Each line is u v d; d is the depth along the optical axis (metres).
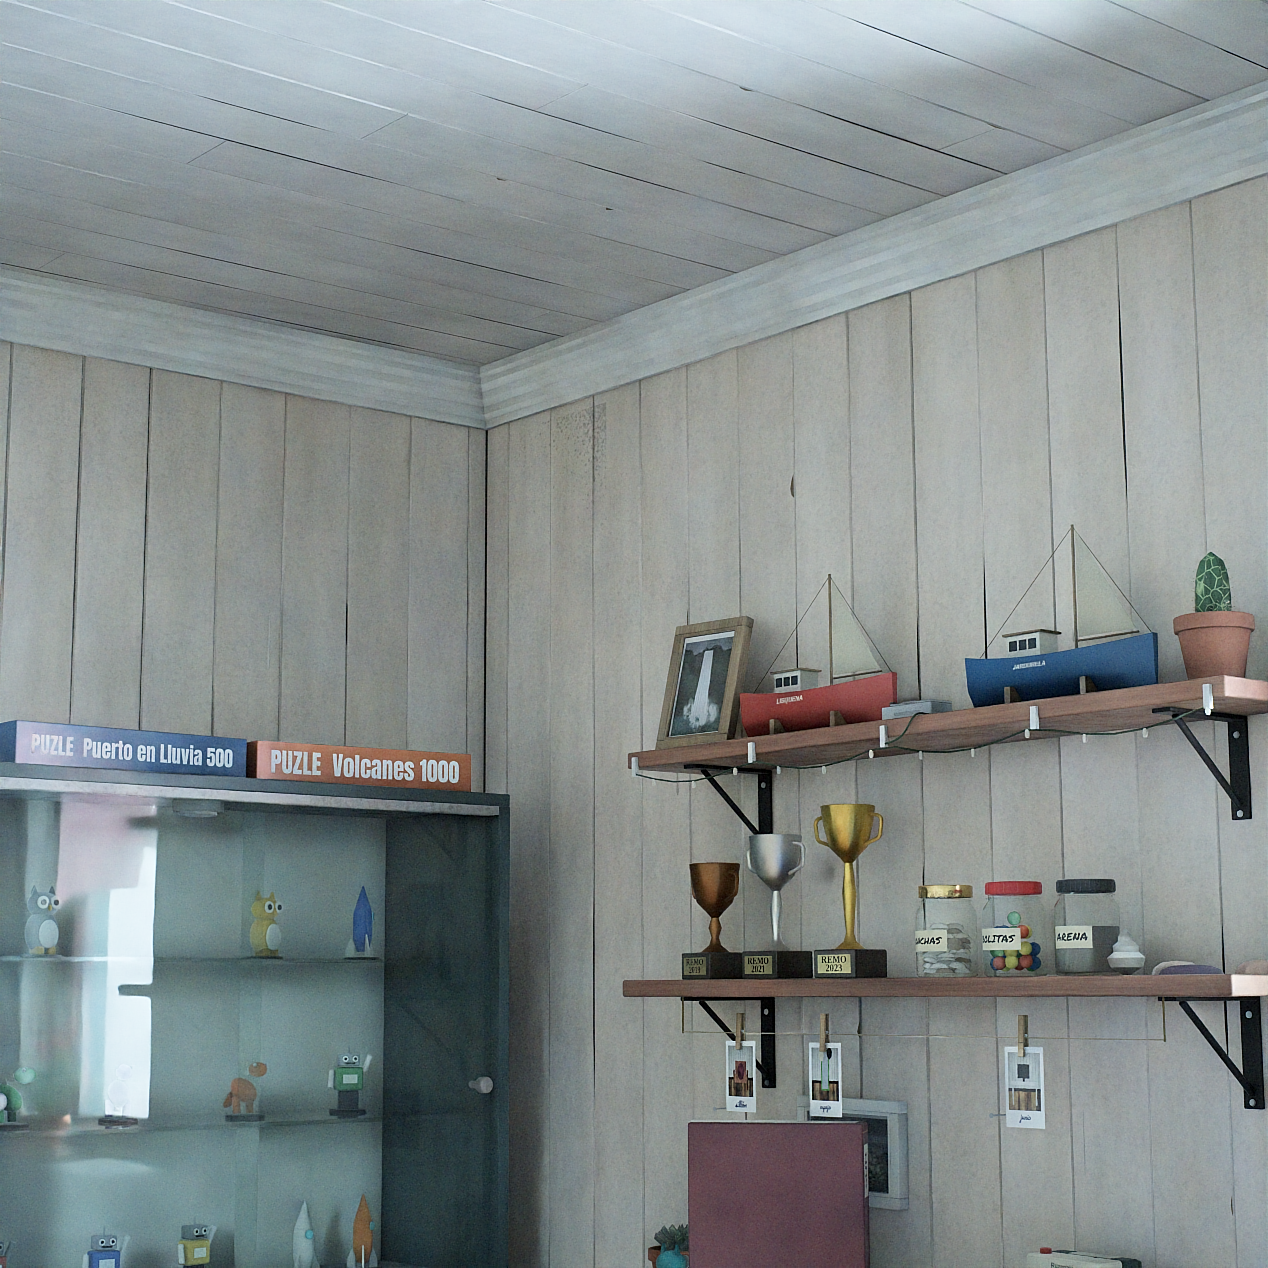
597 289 3.186
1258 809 2.434
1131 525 2.604
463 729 3.534
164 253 3.021
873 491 2.937
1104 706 2.406
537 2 2.257
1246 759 2.445
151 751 2.874
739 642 2.998
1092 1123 2.565
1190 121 2.535
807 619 3.011
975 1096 2.705
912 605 2.864
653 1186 3.143
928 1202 2.746
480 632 3.578
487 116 2.553
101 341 3.195
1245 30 2.328
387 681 3.455
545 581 3.473
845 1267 2.634
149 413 3.256
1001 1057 2.679
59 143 2.626
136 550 3.212
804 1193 2.657
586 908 3.318
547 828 3.410
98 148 2.642
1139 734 2.566
